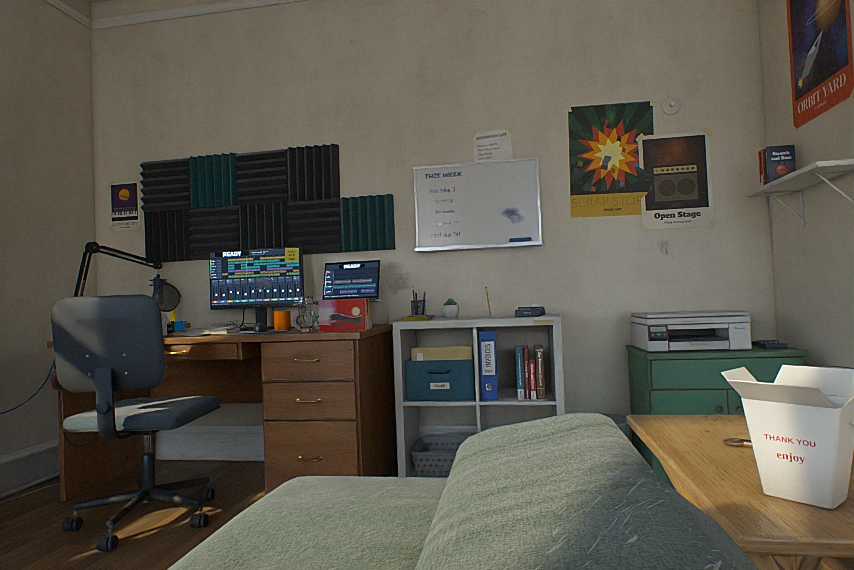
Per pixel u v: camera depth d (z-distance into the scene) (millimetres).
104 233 3323
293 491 311
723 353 2289
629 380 2769
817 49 2220
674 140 2784
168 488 2353
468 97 2967
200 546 248
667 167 2788
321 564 220
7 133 2775
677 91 2789
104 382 2028
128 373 2054
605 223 2835
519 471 194
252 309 3152
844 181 2081
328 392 2333
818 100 2228
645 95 2815
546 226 2885
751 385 510
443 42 2997
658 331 2382
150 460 2292
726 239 2736
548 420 259
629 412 2797
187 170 3200
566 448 208
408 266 3004
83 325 2043
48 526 2258
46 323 2957
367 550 231
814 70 2248
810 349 2378
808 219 2348
